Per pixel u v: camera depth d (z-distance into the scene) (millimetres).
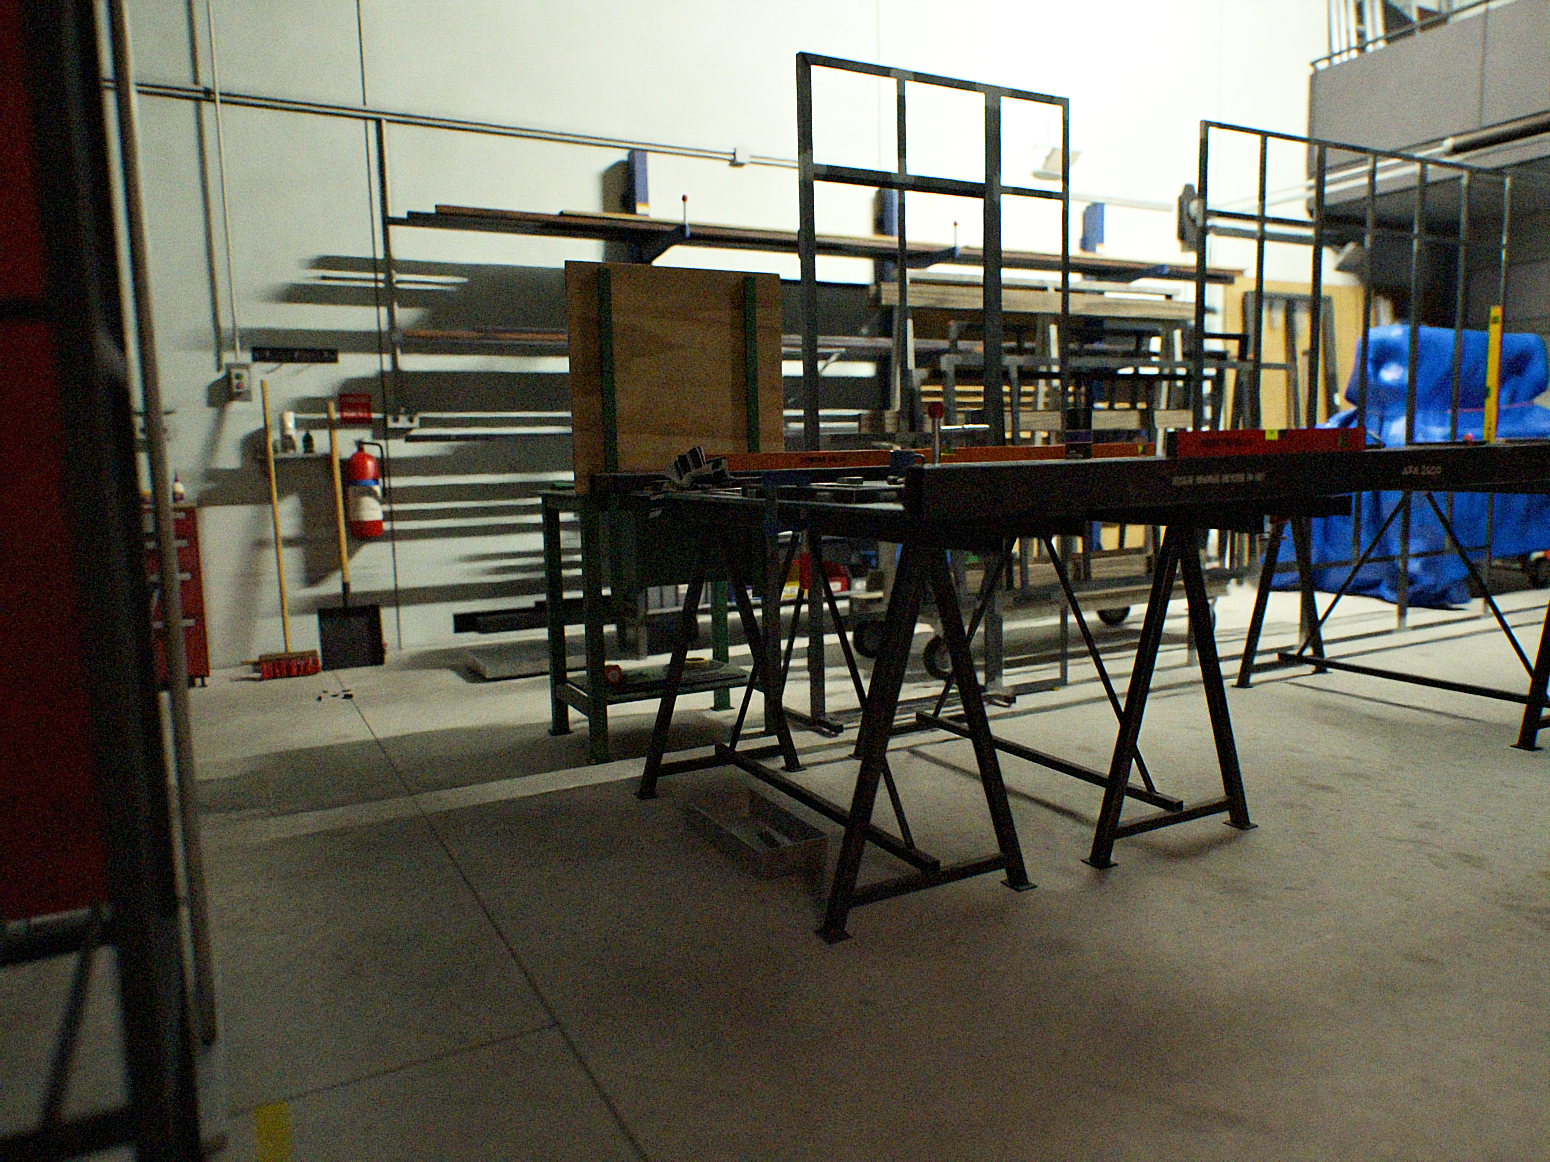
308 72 5187
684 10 6043
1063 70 7345
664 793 3180
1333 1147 1529
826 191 6573
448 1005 1983
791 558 2787
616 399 3402
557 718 3865
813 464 3438
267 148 5135
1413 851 2604
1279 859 2574
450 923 2331
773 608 2328
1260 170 4691
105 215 1372
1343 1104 1627
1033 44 7205
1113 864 2555
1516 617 5826
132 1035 1017
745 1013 1930
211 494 5159
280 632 5359
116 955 1004
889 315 6759
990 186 4012
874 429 4796
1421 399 6414
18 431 1634
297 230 5228
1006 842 2410
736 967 2102
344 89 5268
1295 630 5595
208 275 5068
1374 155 5011
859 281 6741
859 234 6710
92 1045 1876
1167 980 2012
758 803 2909
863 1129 1595
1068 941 2178
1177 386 5443
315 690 4710
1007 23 7090
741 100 6255
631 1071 1758
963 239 7085
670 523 3591
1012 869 2428
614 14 5859
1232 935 2187
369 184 5368
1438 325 9489
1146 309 5306
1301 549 4435
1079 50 7394
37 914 1704
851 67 3692
